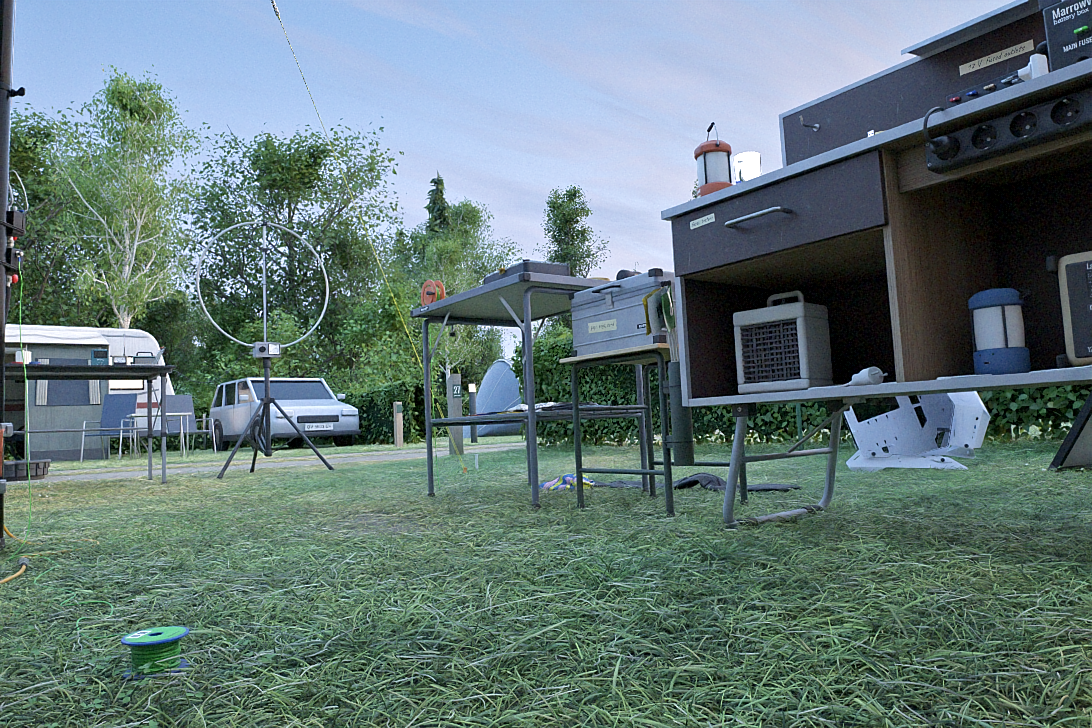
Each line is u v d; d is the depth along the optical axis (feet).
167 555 5.257
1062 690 1.977
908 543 4.270
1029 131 3.644
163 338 111.976
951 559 3.820
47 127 86.877
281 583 3.865
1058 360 3.764
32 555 5.350
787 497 7.065
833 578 3.565
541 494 8.232
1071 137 3.565
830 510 6.162
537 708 2.115
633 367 19.177
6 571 4.722
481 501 7.873
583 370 20.758
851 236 4.386
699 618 2.950
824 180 4.477
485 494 8.724
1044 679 2.095
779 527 5.272
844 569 3.726
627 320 6.543
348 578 4.153
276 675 2.404
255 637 2.835
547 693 2.224
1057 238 4.751
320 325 104.310
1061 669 2.194
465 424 9.275
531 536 5.326
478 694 2.292
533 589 3.477
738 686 2.236
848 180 4.347
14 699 2.384
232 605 3.474
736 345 5.441
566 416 7.472
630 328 6.510
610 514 6.394
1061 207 4.732
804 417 15.096
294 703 2.161
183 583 4.026
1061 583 3.115
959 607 2.901
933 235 4.503
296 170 109.784
